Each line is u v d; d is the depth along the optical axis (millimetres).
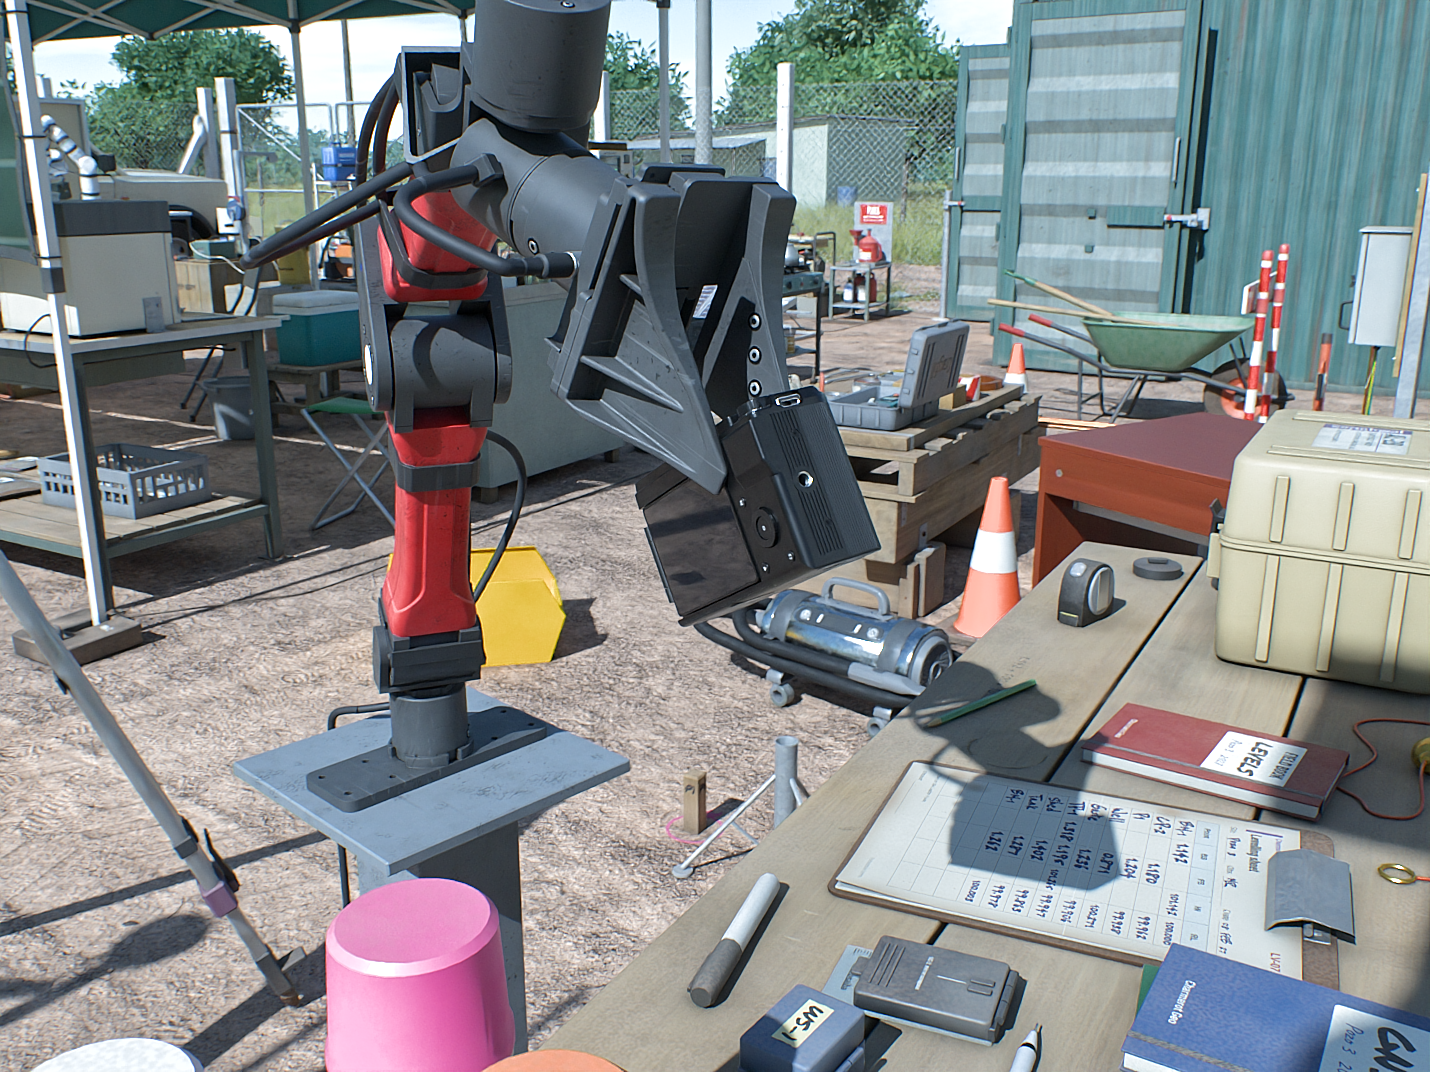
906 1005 747
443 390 853
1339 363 7626
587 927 2224
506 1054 461
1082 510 2568
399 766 1050
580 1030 748
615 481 5415
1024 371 6288
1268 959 808
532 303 5066
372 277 834
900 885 889
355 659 3436
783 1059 661
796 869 921
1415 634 1205
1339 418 1430
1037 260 8253
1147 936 831
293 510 4939
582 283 540
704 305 10271
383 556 4355
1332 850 942
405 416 855
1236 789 1018
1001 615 3540
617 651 3500
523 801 1013
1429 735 1143
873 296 11415
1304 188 7520
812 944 832
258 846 2486
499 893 1100
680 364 516
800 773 2794
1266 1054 688
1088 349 8183
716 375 585
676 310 520
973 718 1176
